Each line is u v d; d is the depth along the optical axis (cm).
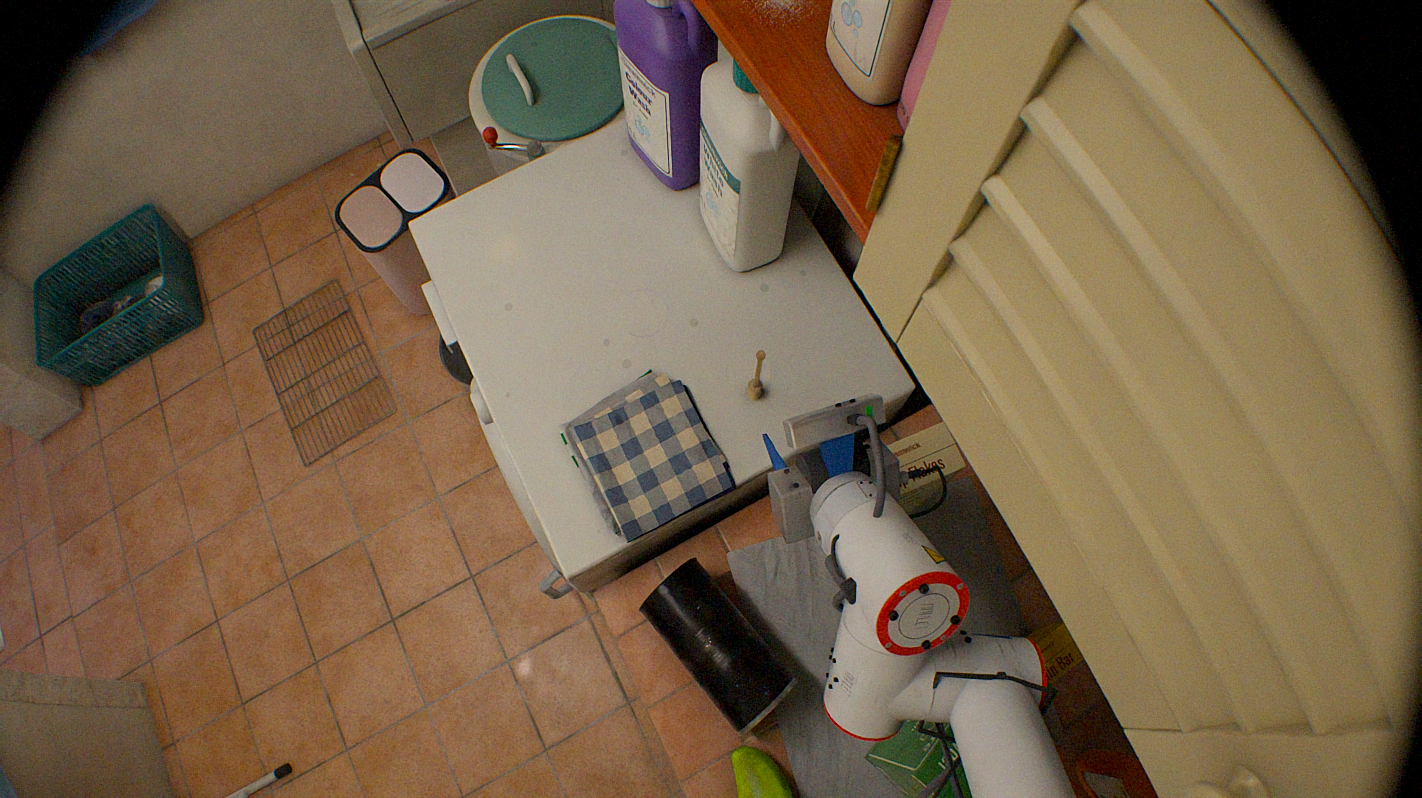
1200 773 31.8
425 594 183.2
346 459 192.8
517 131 113.1
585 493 88.4
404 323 203.1
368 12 119.7
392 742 173.9
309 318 203.2
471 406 196.2
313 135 207.7
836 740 87.2
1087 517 33.6
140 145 175.3
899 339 42.6
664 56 76.8
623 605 91.8
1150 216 22.4
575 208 98.9
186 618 182.1
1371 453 18.1
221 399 198.2
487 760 172.7
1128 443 28.8
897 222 36.7
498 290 95.7
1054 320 29.9
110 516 189.7
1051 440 33.9
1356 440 18.5
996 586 91.8
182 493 191.1
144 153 178.2
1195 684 30.7
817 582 92.2
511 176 100.5
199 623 181.7
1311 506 20.6
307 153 212.1
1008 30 23.4
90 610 182.7
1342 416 18.7
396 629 181.0
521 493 110.0
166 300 186.4
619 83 114.9
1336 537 20.1
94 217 184.2
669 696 88.9
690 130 88.6
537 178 100.3
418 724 175.0
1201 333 22.2
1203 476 25.1
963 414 39.5
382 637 180.5
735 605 91.6
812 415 58.9
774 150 74.1
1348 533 19.7
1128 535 31.6
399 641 180.2
